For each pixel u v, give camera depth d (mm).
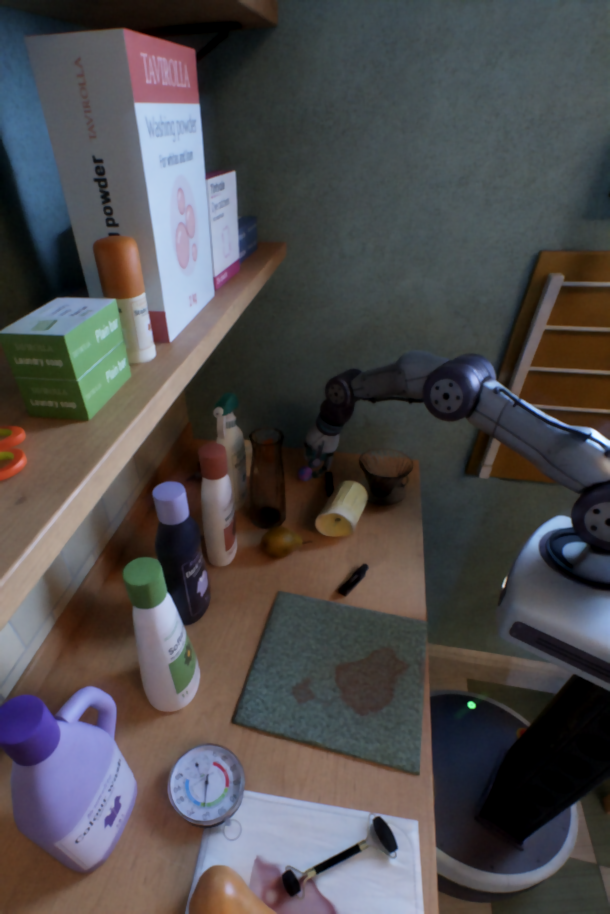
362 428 1158
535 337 889
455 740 1313
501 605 722
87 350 382
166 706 689
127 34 368
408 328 977
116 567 935
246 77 773
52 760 432
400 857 555
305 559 932
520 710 1621
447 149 775
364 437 1173
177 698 682
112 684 743
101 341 401
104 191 439
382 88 745
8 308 588
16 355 369
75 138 416
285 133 809
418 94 740
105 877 552
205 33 750
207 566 928
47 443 374
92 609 858
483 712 1370
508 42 685
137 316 455
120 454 379
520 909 1221
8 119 549
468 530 1291
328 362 1066
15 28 543
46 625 749
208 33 749
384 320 977
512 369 967
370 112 767
